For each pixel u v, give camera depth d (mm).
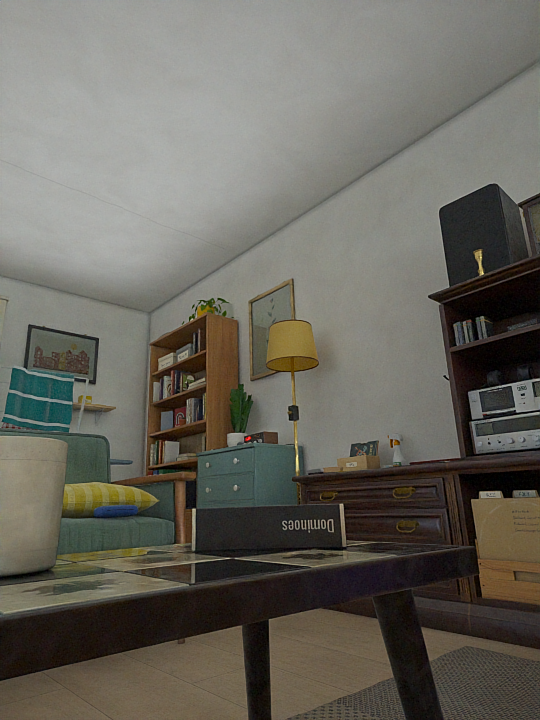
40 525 398
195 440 4107
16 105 2538
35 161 2937
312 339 2979
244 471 2922
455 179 2629
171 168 3024
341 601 372
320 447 3047
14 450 396
